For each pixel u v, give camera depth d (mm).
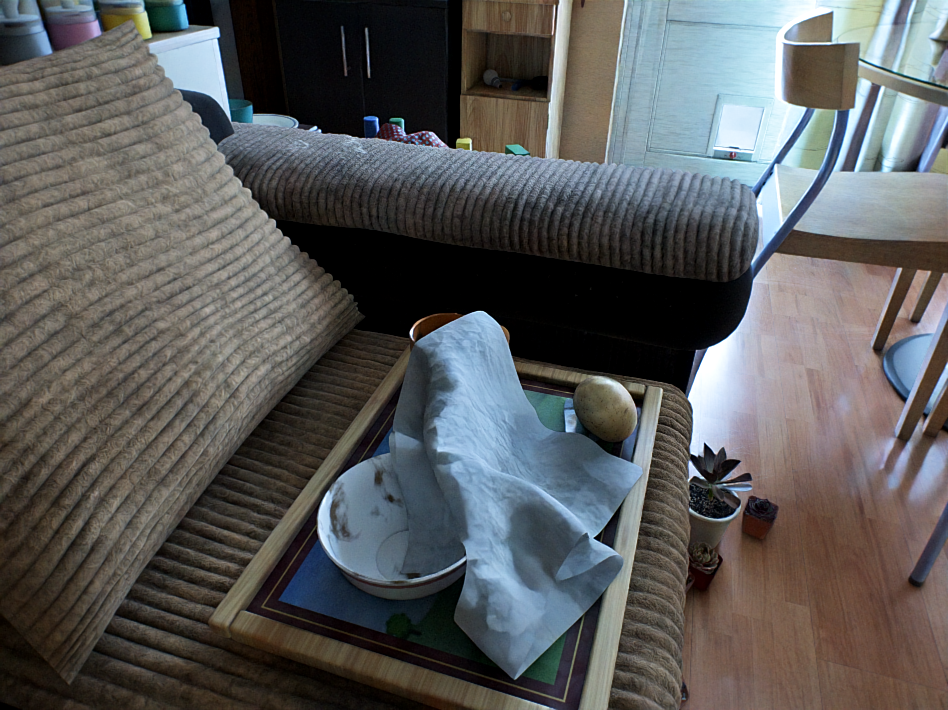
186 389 631
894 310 1757
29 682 568
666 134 2832
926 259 1309
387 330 1102
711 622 1124
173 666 563
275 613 572
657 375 1001
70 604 541
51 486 544
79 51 763
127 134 726
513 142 2545
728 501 1177
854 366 1761
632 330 930
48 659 542
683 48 2644
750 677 1045
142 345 622
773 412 1594
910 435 1509
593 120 2726
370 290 1023
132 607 608
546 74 2662
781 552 1249
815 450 1485
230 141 1063
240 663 568
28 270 578
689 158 2835
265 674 558
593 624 560
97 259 629
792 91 1302
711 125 2763
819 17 1497
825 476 1418
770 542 1268
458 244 943
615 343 994
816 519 1318
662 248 866
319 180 980
